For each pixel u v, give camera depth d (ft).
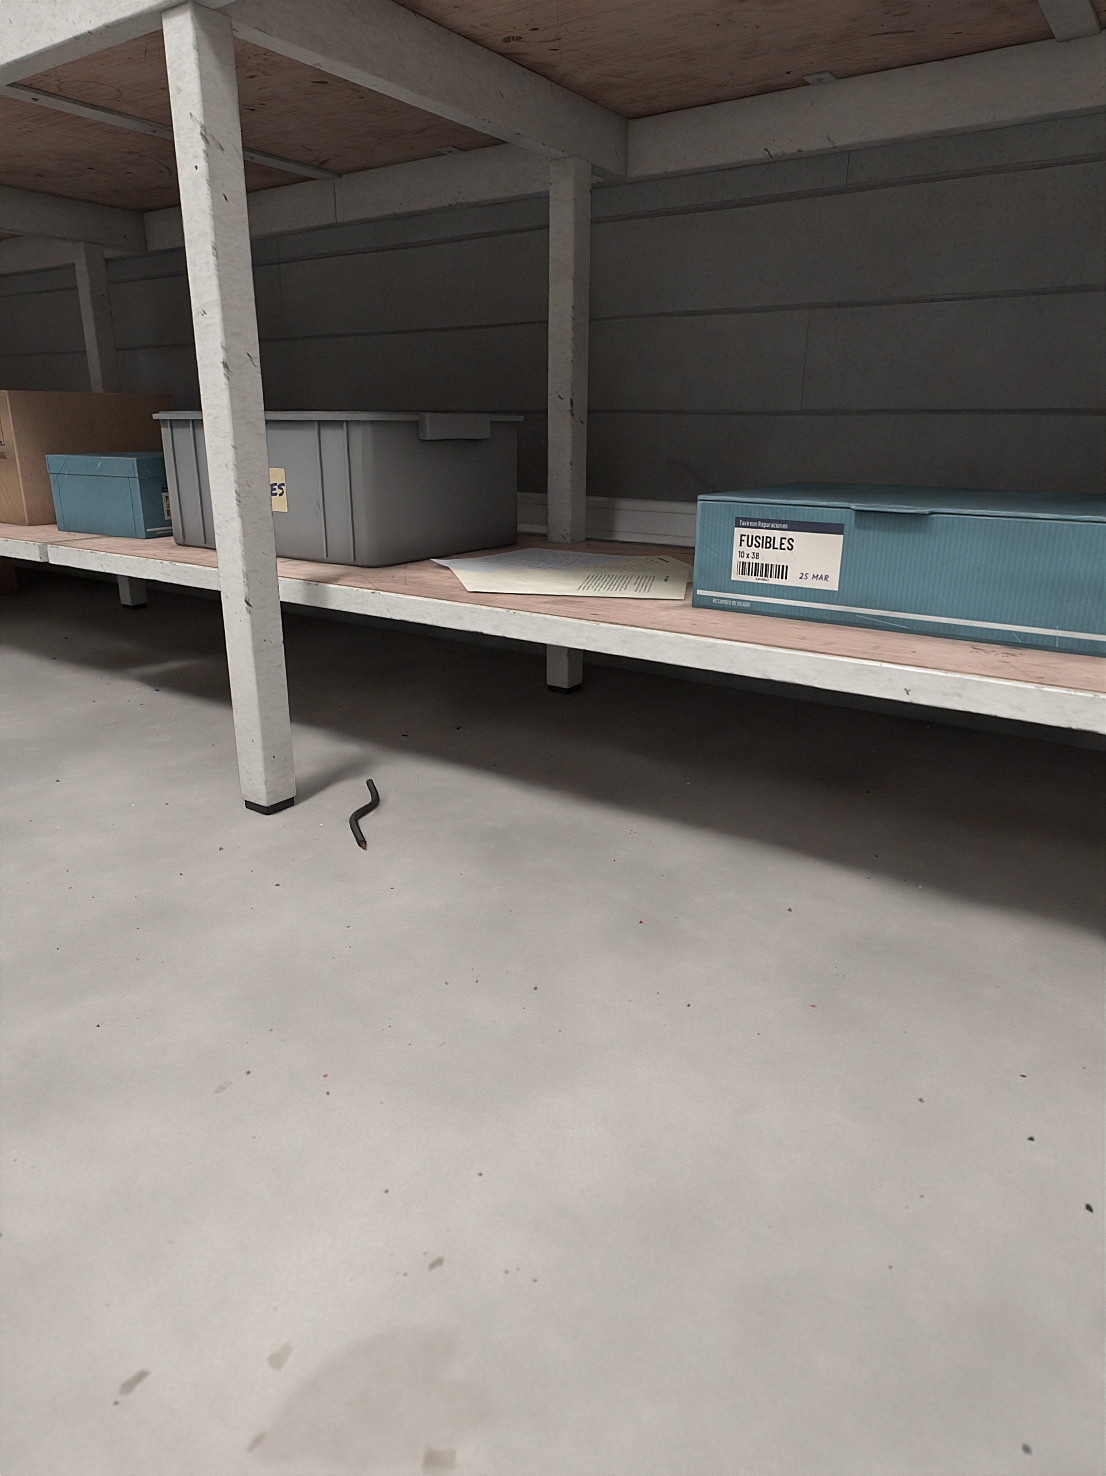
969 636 2.417
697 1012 2.113
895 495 2.775
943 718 4.115
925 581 2.444
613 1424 1.245
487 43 3.298
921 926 2.479
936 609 2.446
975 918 2.520
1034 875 2.762
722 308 4.212
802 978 2.244
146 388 6.670
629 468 4.672
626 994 2.177
